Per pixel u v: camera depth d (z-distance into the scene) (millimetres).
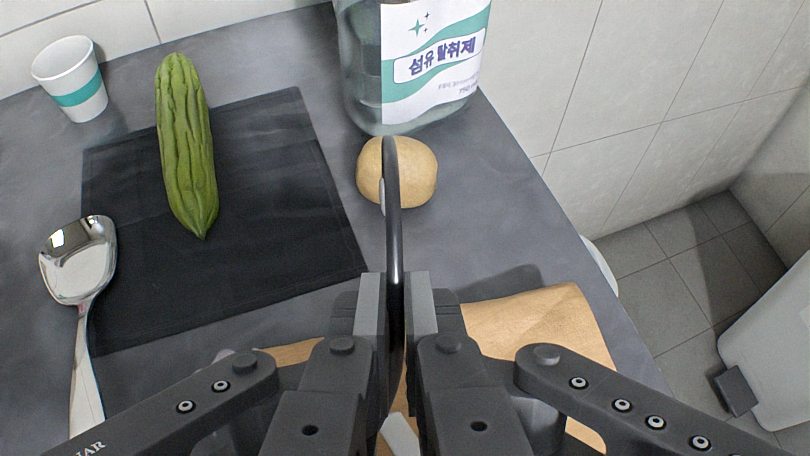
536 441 92
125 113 374
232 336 277
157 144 354
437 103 341
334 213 321
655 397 79
